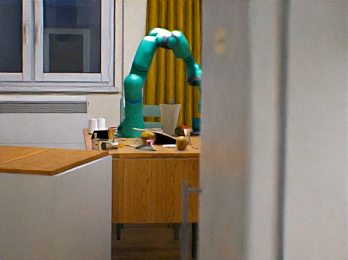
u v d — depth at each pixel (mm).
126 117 6018
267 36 1680
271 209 1714
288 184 1711
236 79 1809
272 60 1686
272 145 1702
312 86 1698
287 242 1722
